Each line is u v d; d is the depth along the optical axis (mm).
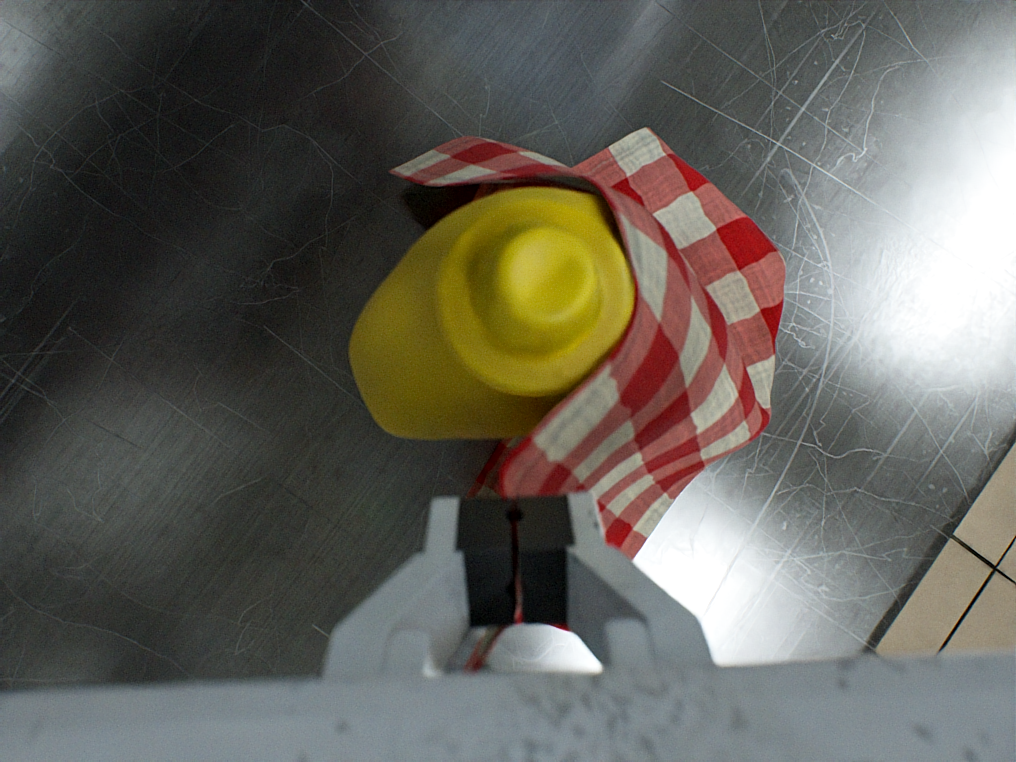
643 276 151
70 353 294
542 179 191
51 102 296
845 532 311
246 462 297
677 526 307
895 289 316
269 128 301
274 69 302
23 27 296
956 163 319
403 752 69
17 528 290
